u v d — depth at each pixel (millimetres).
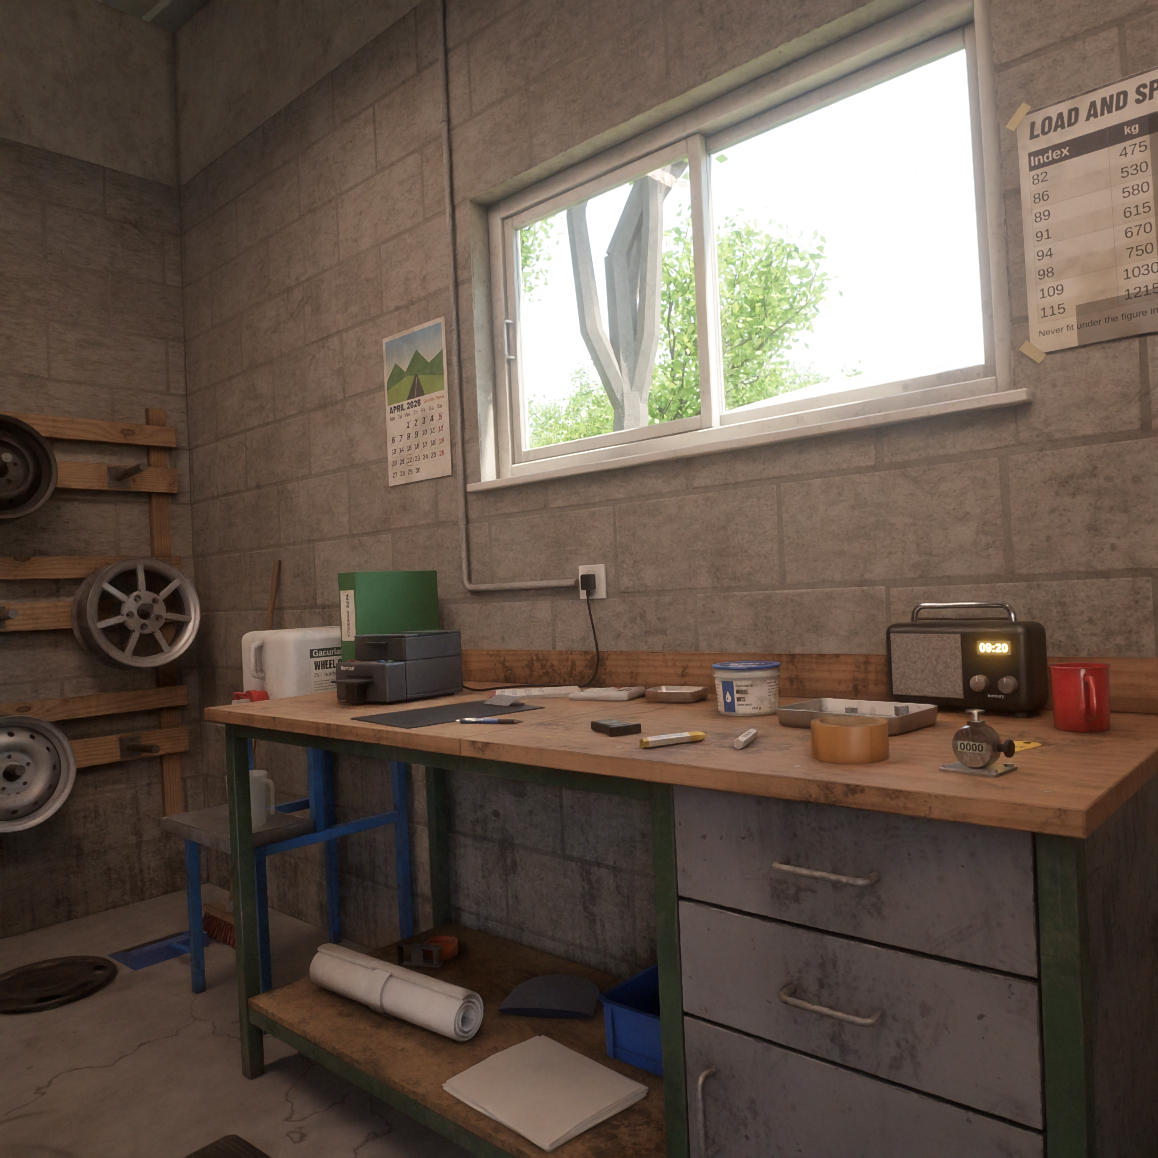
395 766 2744
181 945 2900
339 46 2947
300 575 3189
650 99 2101
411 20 2693
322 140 3028
